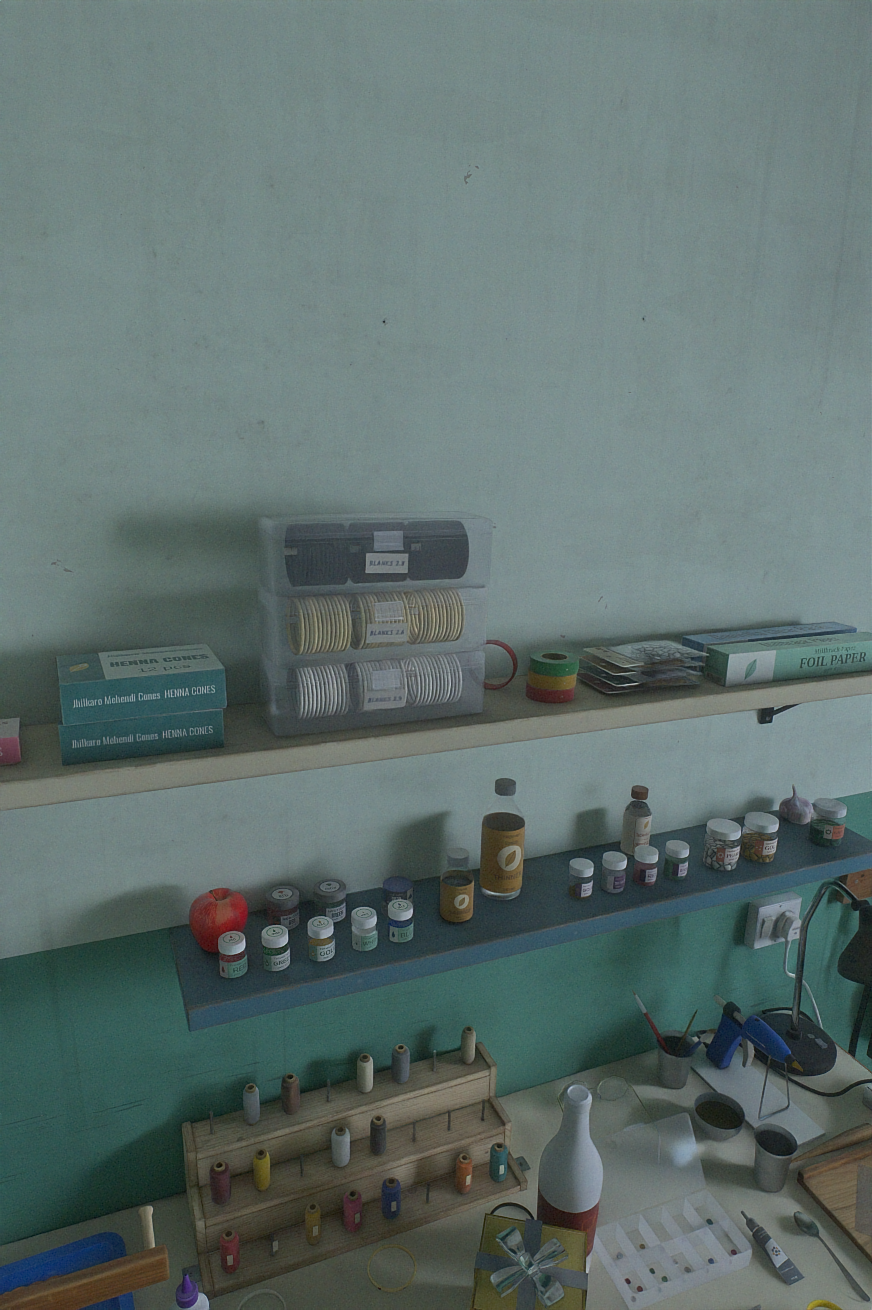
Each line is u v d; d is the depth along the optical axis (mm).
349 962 1058
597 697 1134
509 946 1107
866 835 1623
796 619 1407
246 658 1067
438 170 1002
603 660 1182
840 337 1292
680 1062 1428
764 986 1623
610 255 1114
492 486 1135
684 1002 1547
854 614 1456
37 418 910
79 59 841
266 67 906
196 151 902
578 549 1211
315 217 964
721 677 1195
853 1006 1752
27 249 867
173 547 999
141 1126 1183
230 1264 1093
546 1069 1457
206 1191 1158
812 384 1295
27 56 824
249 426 996
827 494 1363
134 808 1062
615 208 1099
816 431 1321
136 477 964
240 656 1064
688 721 1374
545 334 1108
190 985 1007
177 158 897
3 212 851
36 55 827
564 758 1298
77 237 881
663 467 1230
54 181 860
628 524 1233
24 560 941
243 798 1114
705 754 1407
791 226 1208
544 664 1097
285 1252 1136
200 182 911
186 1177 1201
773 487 1317
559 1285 966
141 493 970
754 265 1201
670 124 1098
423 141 987
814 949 1652
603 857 1224
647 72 1068
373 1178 1207
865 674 1240
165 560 999
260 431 1003
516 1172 1263
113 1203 1198
